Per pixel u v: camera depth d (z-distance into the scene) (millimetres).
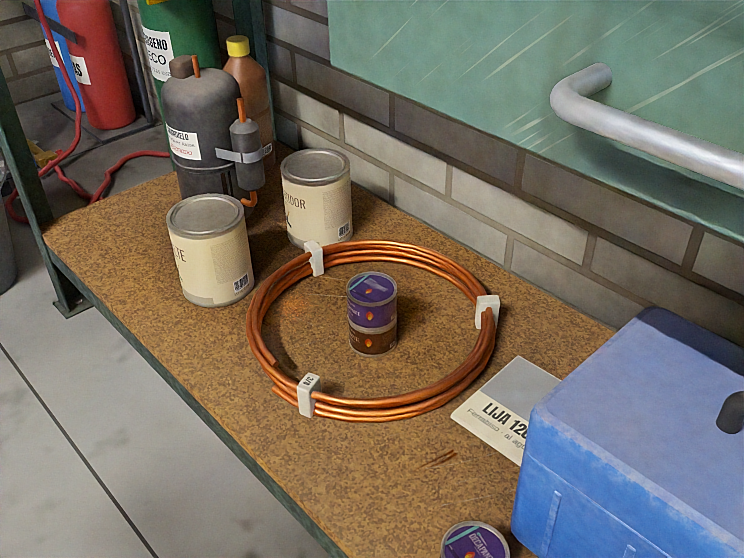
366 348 965
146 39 1386
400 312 1046
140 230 1224
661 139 228
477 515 781
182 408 1143
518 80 306
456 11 315
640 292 978
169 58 1378
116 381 1192
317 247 1091
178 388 987
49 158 1747
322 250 1093
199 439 1094
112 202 1295
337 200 1119
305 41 1299
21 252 1483
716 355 687
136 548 953
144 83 1850
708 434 613
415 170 1225
